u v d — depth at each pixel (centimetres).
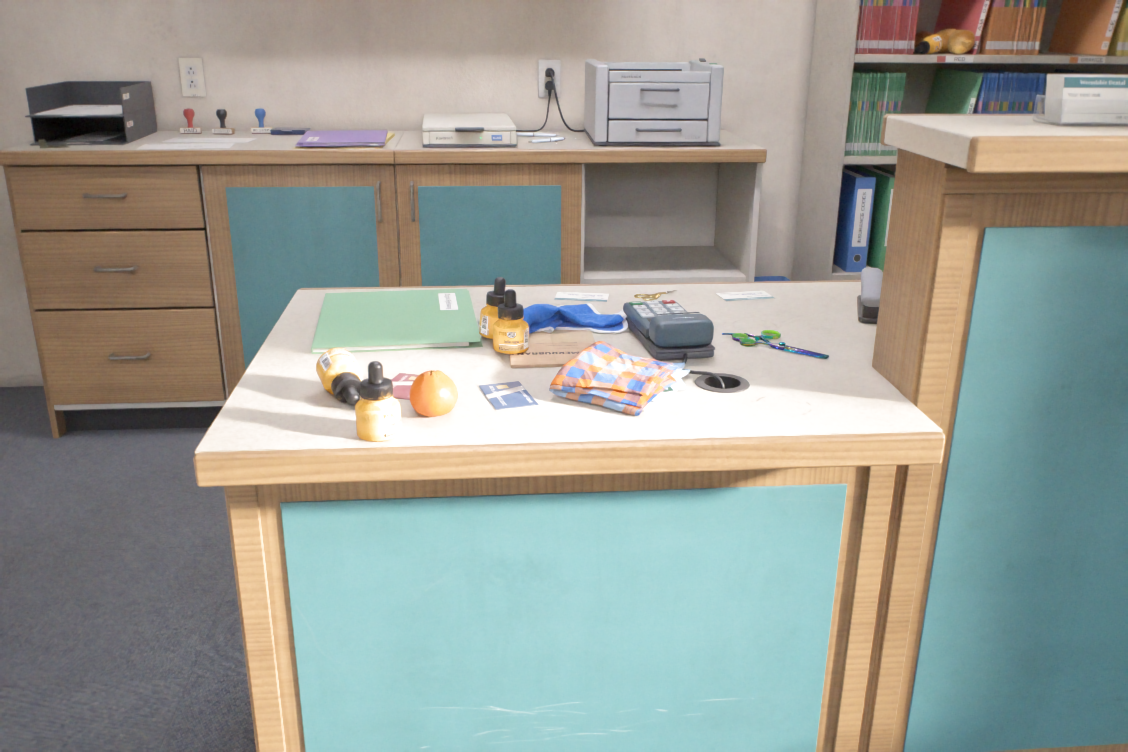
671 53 312.7
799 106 321.9
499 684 131.4
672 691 134.3
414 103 311.0
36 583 217.4
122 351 281.7
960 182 112.8
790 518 126.6
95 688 183.9
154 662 191.4
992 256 116.7
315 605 124.8
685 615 130.2
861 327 152.1
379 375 109.0
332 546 122.1
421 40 304.7
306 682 128.6
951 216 114.2
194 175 266.8
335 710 130.5
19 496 256.2
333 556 122.6
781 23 312.5
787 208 333.3
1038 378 122.8
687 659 132.7
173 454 281.3
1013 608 134.5
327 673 128.4
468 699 131.8
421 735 133.1
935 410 122.7
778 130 324.0
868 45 285.1
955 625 134.7
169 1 294.7
